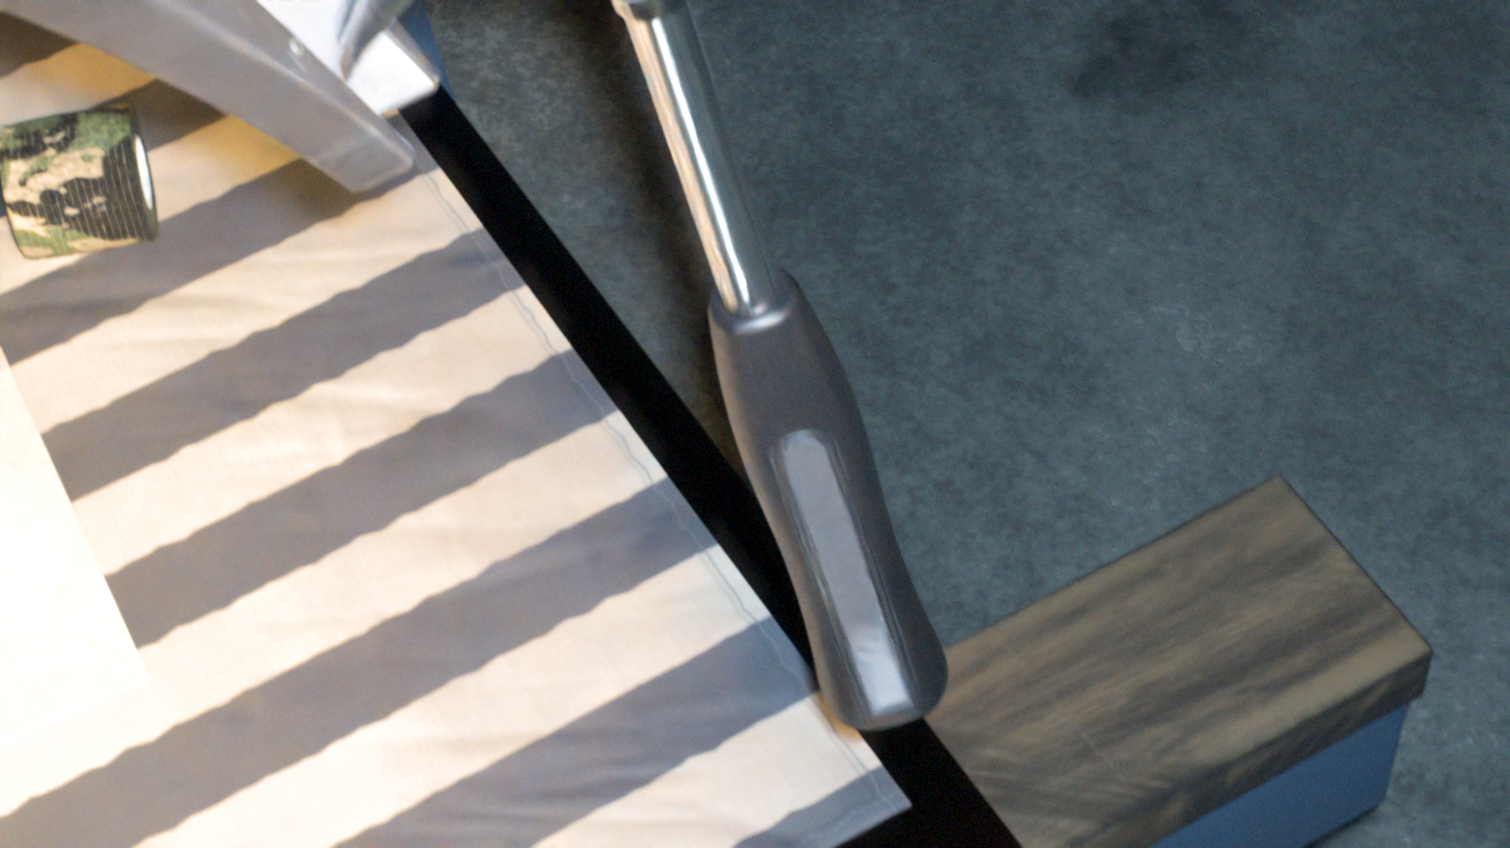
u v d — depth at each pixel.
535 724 1.024
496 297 1.141
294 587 1.063
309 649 1.047
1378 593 1.070
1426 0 2.116
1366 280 1.963
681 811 1.001
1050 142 2.049
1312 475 1.869
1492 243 1.977
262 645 1.049
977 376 1.928
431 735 1.023
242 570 1.068
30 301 1.149
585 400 1.109
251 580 1.065
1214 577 1.077
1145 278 1.972
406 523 1.078
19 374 1.128
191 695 1.037
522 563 1.065
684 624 1.046
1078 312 1.957
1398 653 1.054
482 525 1.076
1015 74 2.089
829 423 0.755
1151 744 1.036
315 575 1.066
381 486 1.089
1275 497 1.097
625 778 1.009
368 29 0.636
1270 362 1.925
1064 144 2.047
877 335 1.952
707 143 0.683
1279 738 1.038
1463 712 1.760
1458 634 1.793
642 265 1.997
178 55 0.624
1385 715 1.073
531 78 2.107
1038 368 1.930
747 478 1.886
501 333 1.130
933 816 0.996
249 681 1.040
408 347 1.128
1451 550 1.830
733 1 2.145
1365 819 1.719
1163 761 1.032
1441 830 1.713
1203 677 1.052
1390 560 1.828
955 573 1.836
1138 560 1.083
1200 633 1.063
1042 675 1.055
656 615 1.049
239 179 1.184
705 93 0.673
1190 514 1.855
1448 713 1.760
